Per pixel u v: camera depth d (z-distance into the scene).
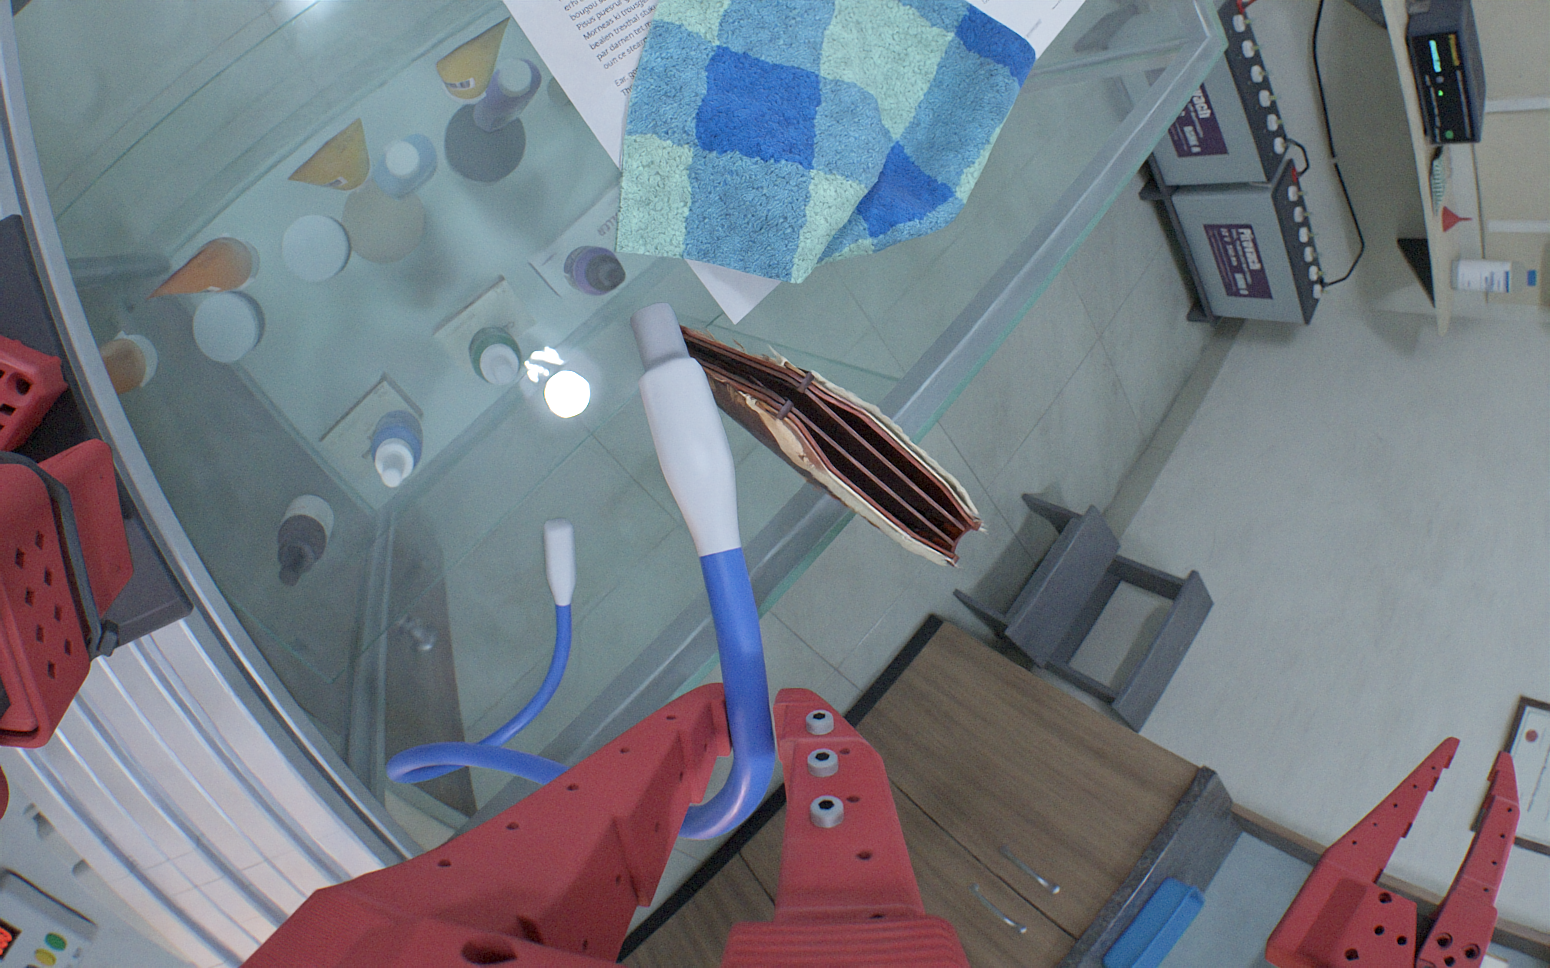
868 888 0.054
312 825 0.163
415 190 0.559
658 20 0.277
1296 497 1.730
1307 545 1.594
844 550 1.530
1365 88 1.650
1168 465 2.108
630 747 0.079
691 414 0.105
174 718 0.141
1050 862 0.973
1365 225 1.906
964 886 1.005
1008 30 0.333
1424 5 1.263
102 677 0.127
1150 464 2.143
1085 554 1.644
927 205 0.324
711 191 0.286
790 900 0.052
